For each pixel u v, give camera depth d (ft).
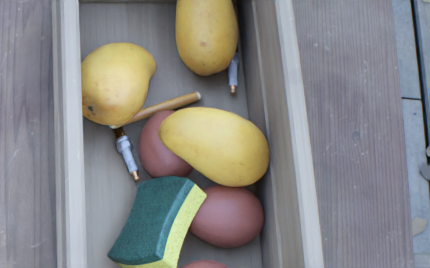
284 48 3.075
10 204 3.528
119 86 3.286
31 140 3.609
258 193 3.394
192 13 3.398
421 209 6.300
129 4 3.681
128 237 3.266
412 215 6.285
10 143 3.604
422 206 6.307
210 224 3.236
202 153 3.126
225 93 3.567
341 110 3.672
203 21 3.388
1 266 3.454
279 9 3.121
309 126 3.648
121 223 3.399
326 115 3.664
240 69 3.600
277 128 3.142
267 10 3.234
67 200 2.901
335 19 3.802
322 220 3.528
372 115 3.669
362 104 3.683
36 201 3.533
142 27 3.650
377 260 3.482
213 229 3.239
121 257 3.236
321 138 3.633
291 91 3.024
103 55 3.368
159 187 3.288
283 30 3.095
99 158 3.476
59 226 3.235
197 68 3.466
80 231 2.866
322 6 3.820
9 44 3.736
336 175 3.586
